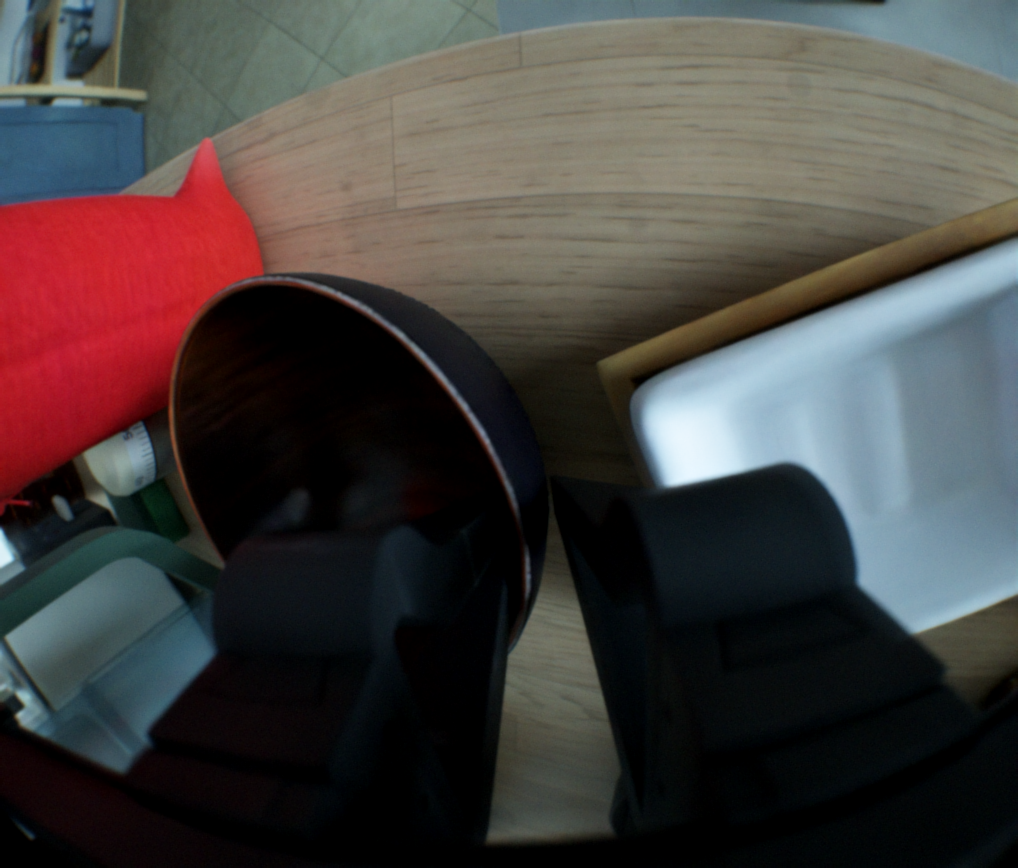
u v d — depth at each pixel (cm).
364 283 8.4
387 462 16.3
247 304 9.6
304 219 15.3
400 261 14.5
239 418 13.4
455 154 12.3
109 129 110.5
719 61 8.5
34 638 21.2
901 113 7.0
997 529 7.1
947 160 6.9
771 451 10.1
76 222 9.4
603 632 7.0
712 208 10.4
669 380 8.1
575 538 7.8
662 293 11.9
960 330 7.1
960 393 7.4
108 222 10.3
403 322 7.4
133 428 19.2
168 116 119.9
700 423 9.5
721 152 9.7
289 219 15.5
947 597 7.3
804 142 8.6
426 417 15.2
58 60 95.4
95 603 26.3
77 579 10.6
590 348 13.3
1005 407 6.9
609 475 14.8
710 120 9.4
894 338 7.7
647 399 8.4
